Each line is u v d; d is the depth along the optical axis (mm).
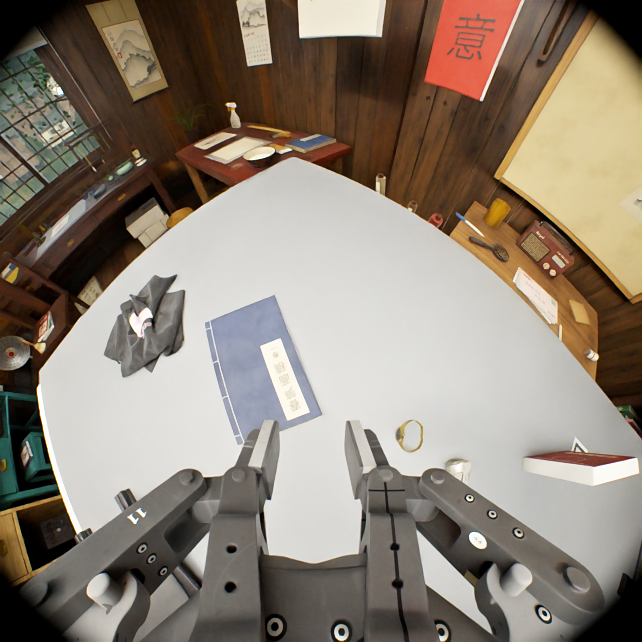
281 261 496
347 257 500
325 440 341
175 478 51
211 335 409
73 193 1020
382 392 375
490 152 558
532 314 438
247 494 51
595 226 375
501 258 587
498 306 447
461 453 316
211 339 406
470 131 553
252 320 423
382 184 910
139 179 1112
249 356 392
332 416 359
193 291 466
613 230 328
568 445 282
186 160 1078
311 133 1121
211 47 811
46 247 782
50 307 915
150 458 305
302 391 367
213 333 411
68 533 455
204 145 1126
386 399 369
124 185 1028
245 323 420
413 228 548
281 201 595
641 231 253
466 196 793
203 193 1529
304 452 332
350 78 667
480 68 237
